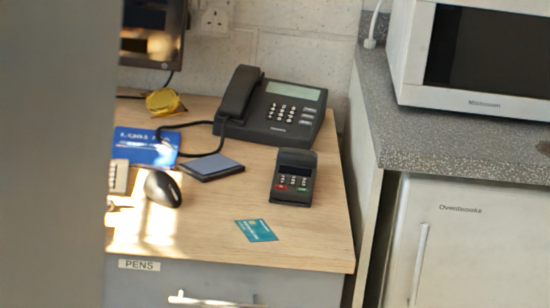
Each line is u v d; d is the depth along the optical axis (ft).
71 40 2.538
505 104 8.514
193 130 9.064
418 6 8.186
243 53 9.597
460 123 8.460
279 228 7.940
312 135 9.039
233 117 8.983
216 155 8.637
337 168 8.864
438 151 7.985
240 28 9.526
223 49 9.568
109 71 3.327
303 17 9.530
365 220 8.248
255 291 7.826
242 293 7.823
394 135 8.105
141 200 7.988
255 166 8.689
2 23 1.803
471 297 8.532
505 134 8.410
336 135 9.385
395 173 8.541
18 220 2.139
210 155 8.643
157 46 8.873
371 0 9.527
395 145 7.965
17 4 1.903
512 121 8.638
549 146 8.338
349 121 9.588
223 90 9.702
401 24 8.678
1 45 1.815
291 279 7.817
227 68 9.633
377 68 9.157
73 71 2.622
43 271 2.508
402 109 8.523
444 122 8.432
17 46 1.944
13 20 1.886
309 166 8.590
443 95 8.451
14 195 2.071
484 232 8.340
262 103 9.242
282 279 7.811
